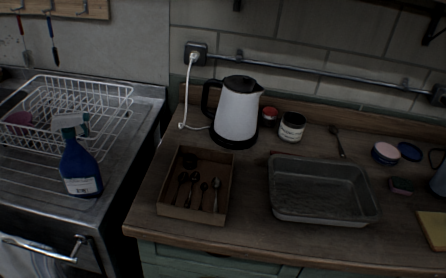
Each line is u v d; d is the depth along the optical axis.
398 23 0.934
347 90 1.113
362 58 1.029
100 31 1.101
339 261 0.710
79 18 1.078
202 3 0.995
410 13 0.907
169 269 0.926
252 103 0.951
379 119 1.142
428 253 0.737
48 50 1.180
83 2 1.016
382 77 1.059
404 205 0.879
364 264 0.706
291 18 0.984
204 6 1.000
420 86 1.054
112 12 1.050
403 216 0.842
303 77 1.109
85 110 1.137
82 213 0.753
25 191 0.791
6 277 0.912
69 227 0.747
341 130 1.183
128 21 1.064
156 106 1.194
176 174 0.899
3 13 1.097
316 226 0.794
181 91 1.195
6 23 1.124
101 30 1.098
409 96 1.086
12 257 0.770
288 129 1.050
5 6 1.057
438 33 0.872
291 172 0.945
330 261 0.709
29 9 1.056
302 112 1.175
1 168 0.846
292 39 1.027
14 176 0.829
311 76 1.102
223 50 1.089
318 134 1.145
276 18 0.993
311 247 0.739
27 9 1.056
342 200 0.872
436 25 0.904
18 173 0.841
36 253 0.738
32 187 0.805
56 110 1.118
